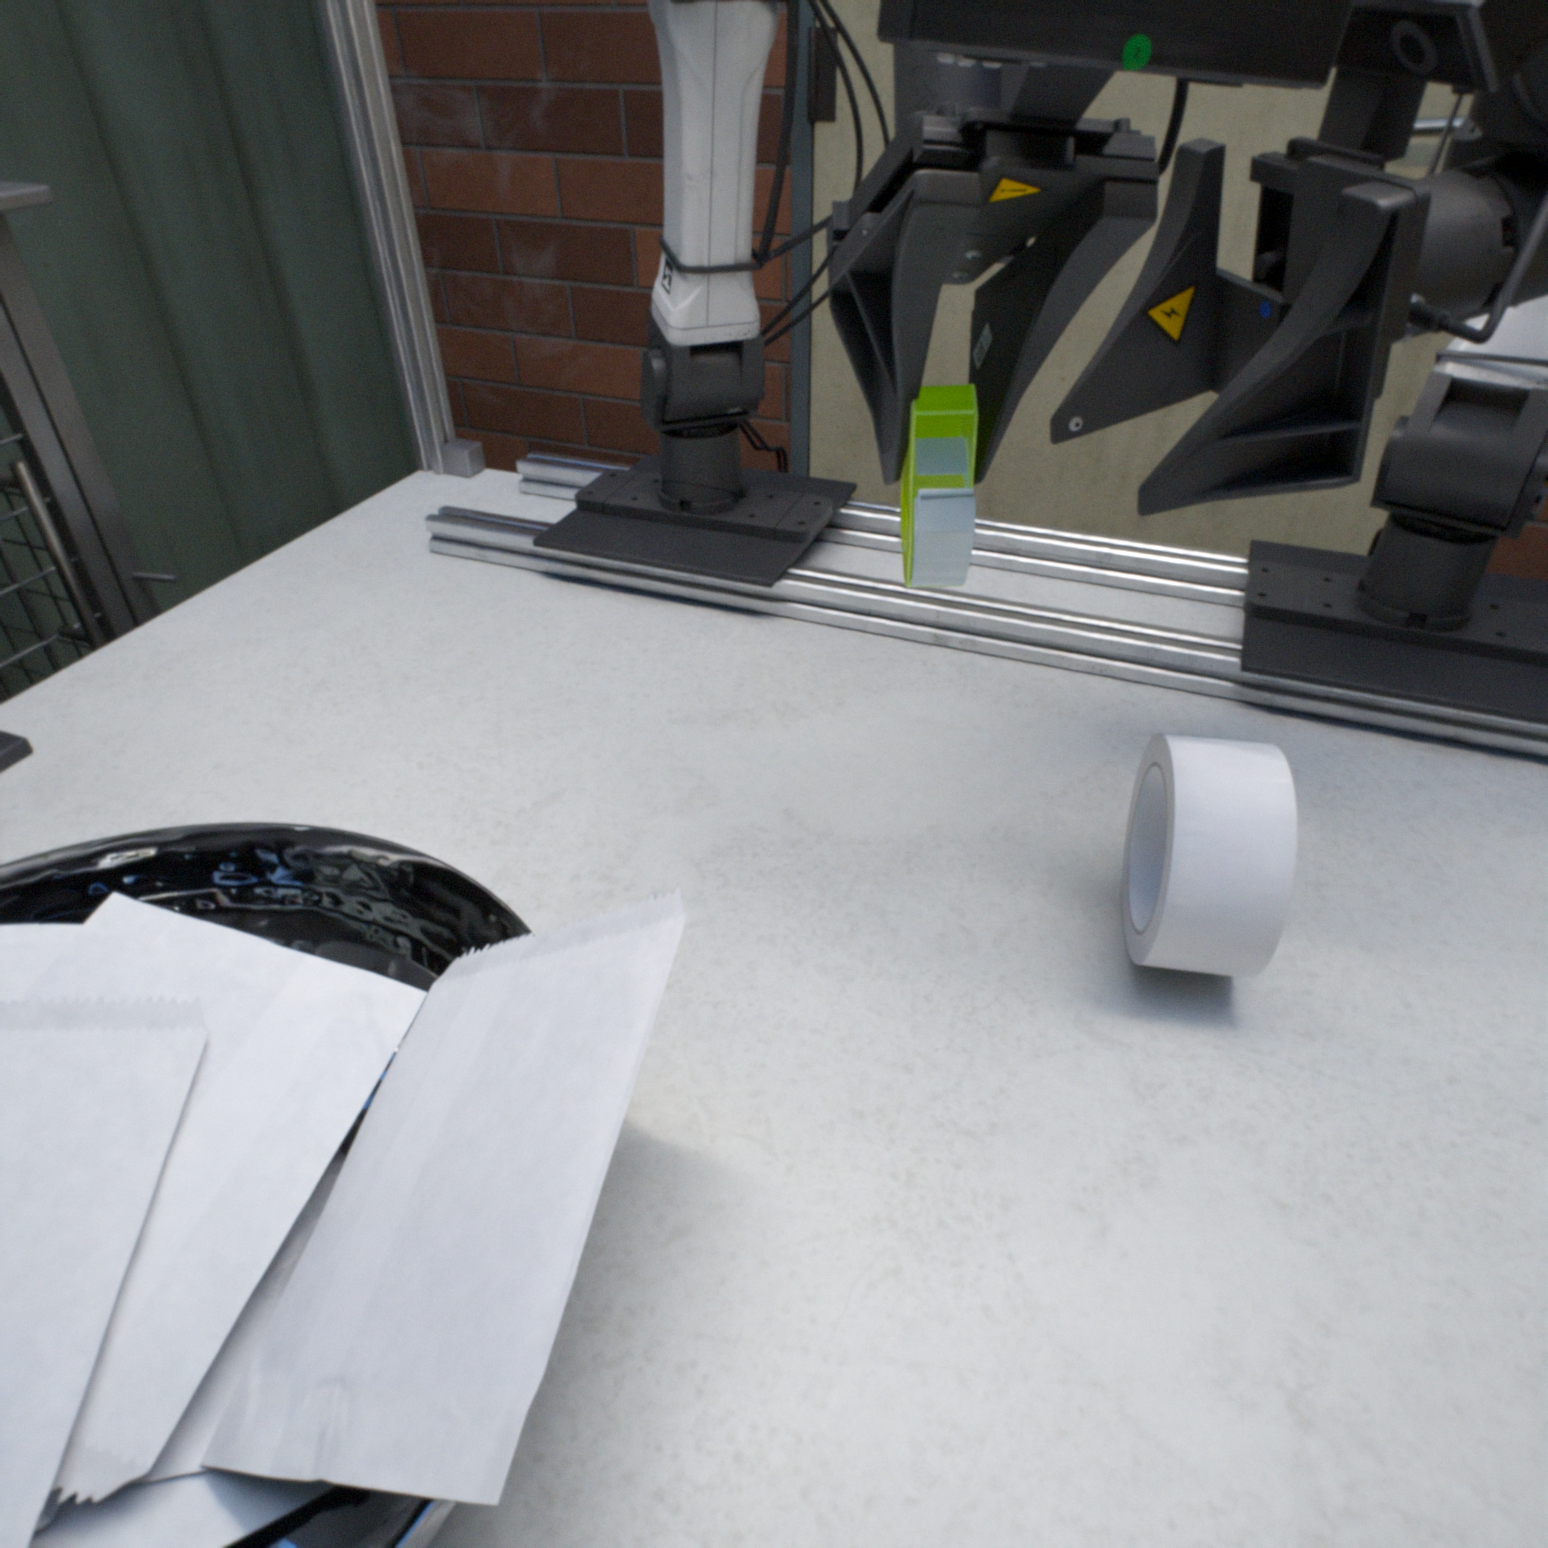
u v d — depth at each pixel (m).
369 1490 0.326
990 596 0.803
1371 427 1.319
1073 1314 0.370
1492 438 0.584
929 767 0.629
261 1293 0.366
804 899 0.538
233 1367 0.346
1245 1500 0.325
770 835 0.579
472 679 0.710
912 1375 0.354
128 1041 0.392
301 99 1.497
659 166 1.480
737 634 0.758
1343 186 0.363
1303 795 0.606
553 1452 0.336
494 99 1.517
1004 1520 0.321
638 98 1.440
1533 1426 0.341
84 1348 0.322
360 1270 0.337
